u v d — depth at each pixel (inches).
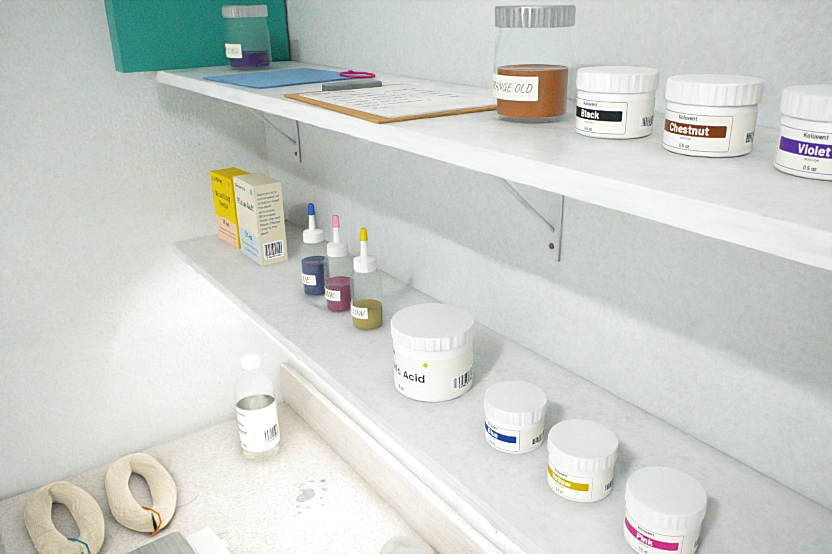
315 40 46.48
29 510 49.41
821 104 15.87
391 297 41.93
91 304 52.72
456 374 30.84
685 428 28.69
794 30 21.62
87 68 47.89
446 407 30.69
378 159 43.44
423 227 41.08
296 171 53.58
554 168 18.33
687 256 26.72
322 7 44.75
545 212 32.49
